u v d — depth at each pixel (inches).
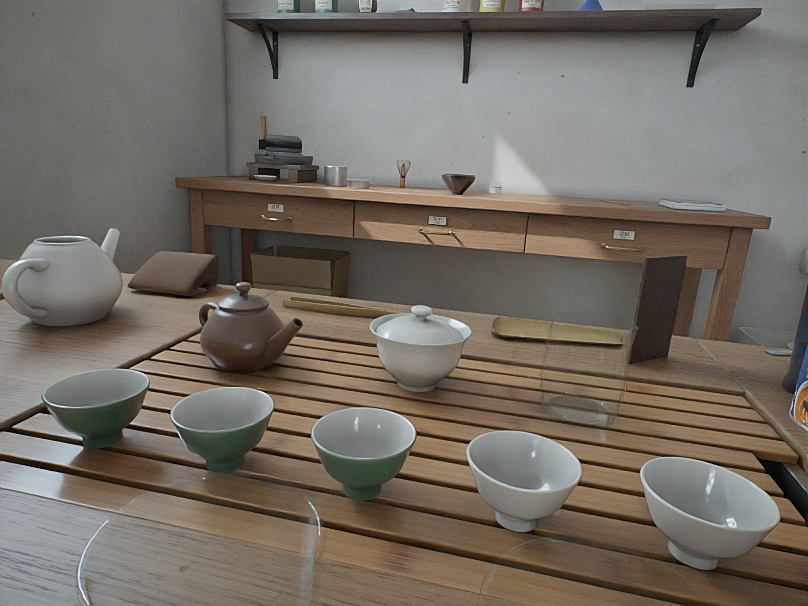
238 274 102.22
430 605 10.12
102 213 69.52
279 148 82.28
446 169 88.29
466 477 14.56
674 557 12.06
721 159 78.72
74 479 13.60
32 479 13.52
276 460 14.88
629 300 86.52
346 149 91.42
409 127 88.06
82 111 64.82
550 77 81.37
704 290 83.55
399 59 85.86
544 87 81.89
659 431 17.78
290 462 14.82
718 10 68.01
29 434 15.84
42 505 12.34
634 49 77.93
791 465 16.76
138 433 15.91
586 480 14.74
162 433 16.23
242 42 91.18
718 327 67.65
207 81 88.28
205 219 81.08
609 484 14.62
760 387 21.62
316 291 84.02
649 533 12.73
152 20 74.62
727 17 68.61
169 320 25.94
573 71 80.45
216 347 19.80
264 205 78.25
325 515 12.72
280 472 14.33
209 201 80.19
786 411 19.52
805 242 78.80
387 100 87.84
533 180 85.51
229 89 93.73
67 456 14.57
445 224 72.64
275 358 20.34
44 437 15.73
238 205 79.23
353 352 23.53
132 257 75.71
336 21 80.50
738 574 11.80
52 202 62.11
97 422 14.21
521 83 82.51
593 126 81.61
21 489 13.12
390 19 77.63
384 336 19.07
